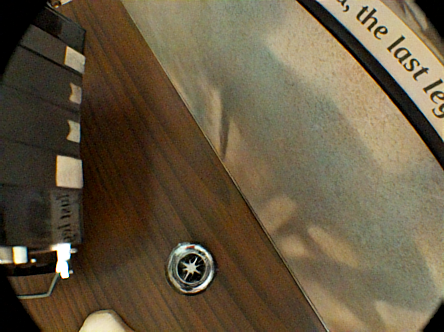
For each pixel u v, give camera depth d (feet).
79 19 0.894
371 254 1.117
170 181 0.695
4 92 0.301
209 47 1.652
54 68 0.414
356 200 1.036
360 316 1.576
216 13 1.301
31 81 0.358
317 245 1.694
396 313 1.116
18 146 0.311
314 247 1.765
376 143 0.780
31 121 0.344
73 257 0.596
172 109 0.778
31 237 0.291
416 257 0.830
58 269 0.508
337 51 0.732
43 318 0.526
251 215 0.684
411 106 0.553
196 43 1.838
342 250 1.380
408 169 0.704
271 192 2.029
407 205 0.773
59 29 0.442
